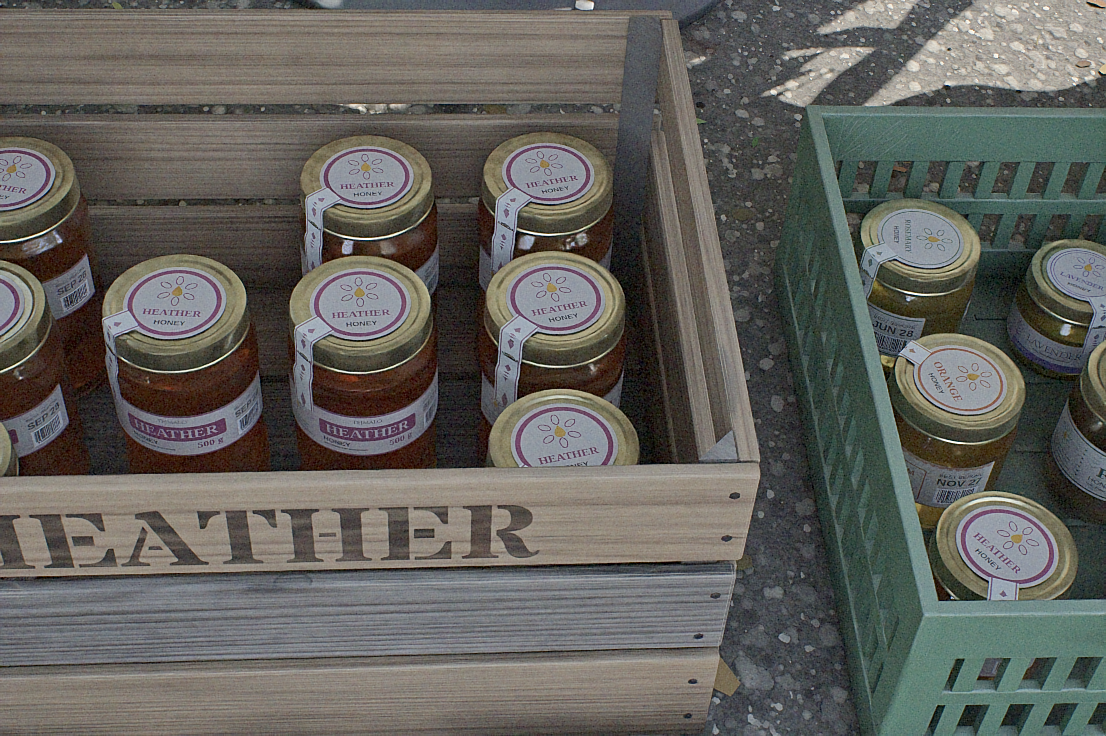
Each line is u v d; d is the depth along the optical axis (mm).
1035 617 693
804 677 817
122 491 627
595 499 649
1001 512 779
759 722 799
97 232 921
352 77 855
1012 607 693
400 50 845
